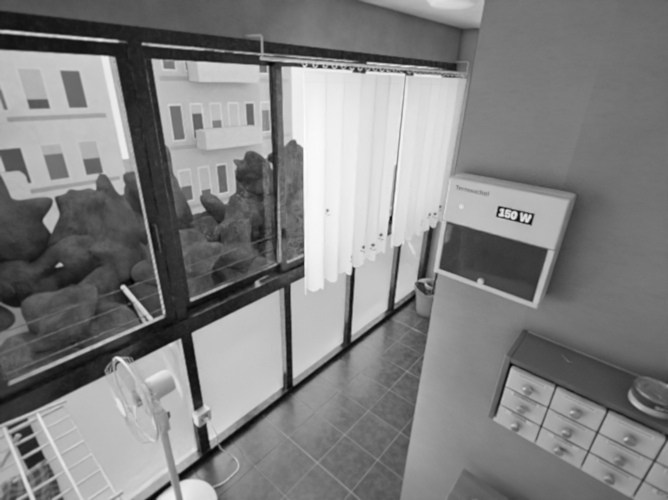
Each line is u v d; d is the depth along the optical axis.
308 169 2.003
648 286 0.877
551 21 0.846
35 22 1.086
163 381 1.529
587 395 0.888
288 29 1.750
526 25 0.879
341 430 2.382
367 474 2.123
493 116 0.986
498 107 0.972
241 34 1.580
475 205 1.004
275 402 2.542
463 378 1.309
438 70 2.673
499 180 1.006
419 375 2.849
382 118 2.301
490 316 1.168
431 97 2.726
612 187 0.865
